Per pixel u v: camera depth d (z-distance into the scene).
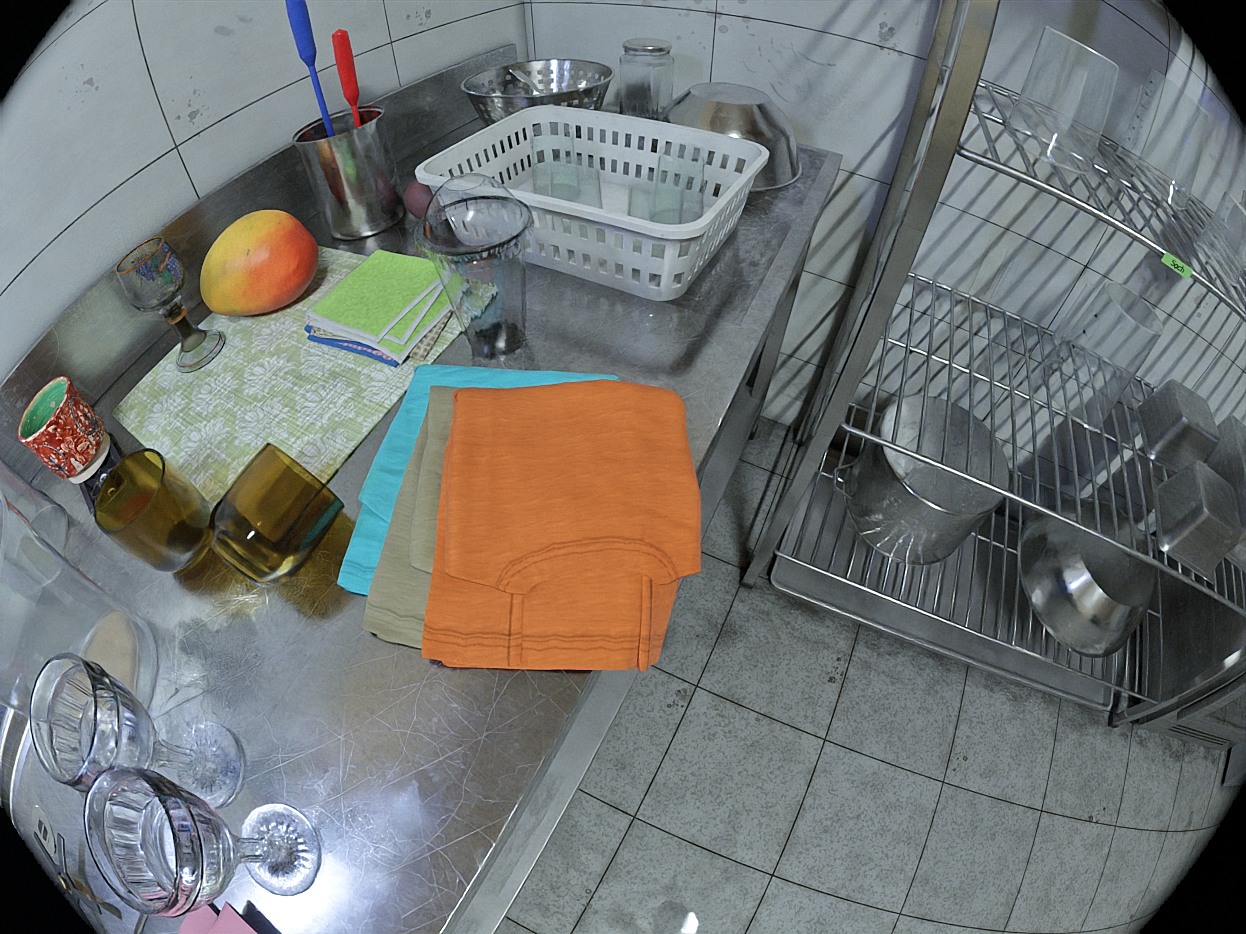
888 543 0.978
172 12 0.340
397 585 0.341
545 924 0.760
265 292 0.489
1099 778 0.814
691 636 1.114
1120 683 0.947
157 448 0.423
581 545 0.350
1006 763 0.888
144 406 0.459
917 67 0.665
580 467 0.380
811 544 1.238
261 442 0.425
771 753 0.957
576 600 0.335
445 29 0.742
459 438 0.379
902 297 1.008
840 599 1.151
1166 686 0.779
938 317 0.994
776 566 1.172
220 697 0.293
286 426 0.436
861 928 0.722
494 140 0.626
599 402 0.409
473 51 0.826
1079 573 0.827
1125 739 0.855
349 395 0.457
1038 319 0.867
